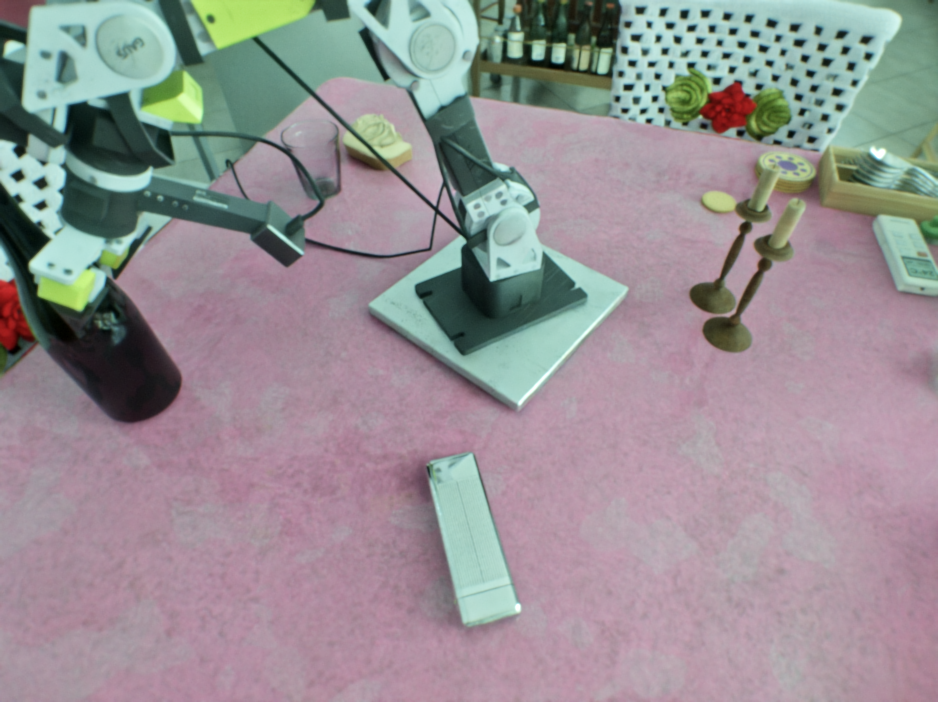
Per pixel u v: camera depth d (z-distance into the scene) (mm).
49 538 494
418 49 383
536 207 548
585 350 639
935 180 765
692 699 412
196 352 639
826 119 925
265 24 345
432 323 643
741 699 412
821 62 892
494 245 553
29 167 638
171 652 434
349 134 899
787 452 550
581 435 565
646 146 919
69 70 350
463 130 453
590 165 893
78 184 383
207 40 343
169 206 425
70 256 392
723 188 851
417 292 667
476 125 455
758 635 441
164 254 737
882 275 721
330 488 528
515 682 421
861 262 738
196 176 2268
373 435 566
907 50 3137
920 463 540
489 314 630
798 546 488
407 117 994
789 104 937
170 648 436
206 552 487
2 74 317
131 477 535
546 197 836
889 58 3055
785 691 415
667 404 589
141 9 311
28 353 618
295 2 342
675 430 568
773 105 945
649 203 825
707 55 948
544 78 2316
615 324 665
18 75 335
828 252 752
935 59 3059
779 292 700
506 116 980
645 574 474
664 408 586
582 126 954
